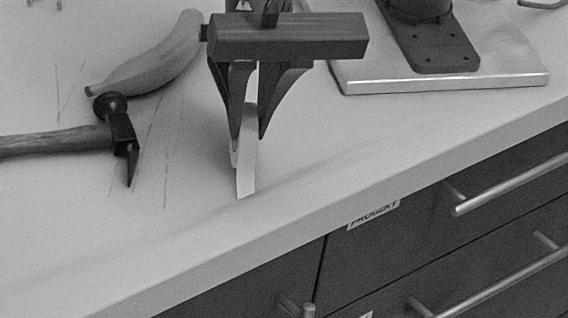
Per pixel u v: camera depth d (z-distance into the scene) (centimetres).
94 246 131.9
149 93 149.5
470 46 158.8
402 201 155.6
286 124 148.8
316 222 141.0
